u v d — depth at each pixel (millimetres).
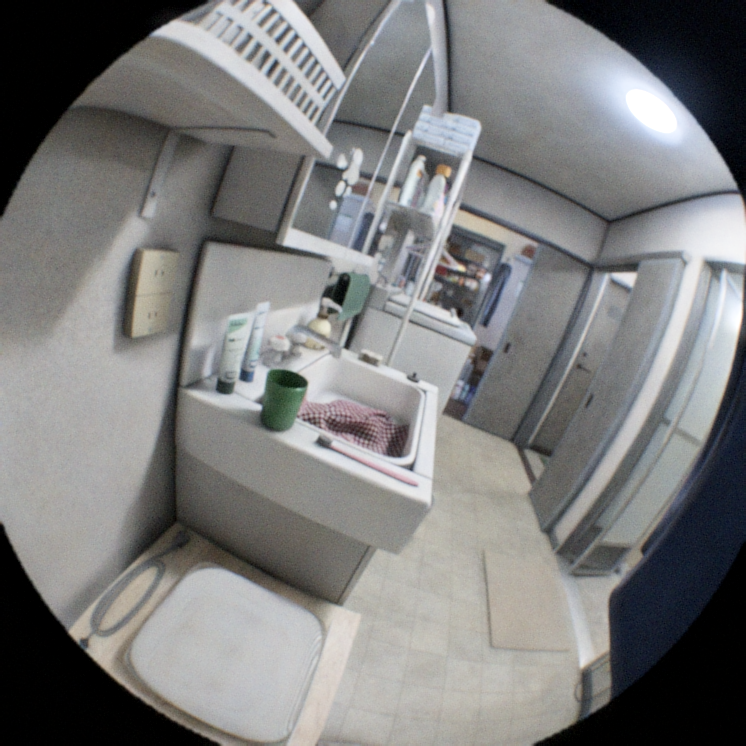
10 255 129
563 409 2895
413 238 2698
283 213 420
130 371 397
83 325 284
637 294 1601
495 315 3724
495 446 2789
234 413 515
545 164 1956
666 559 185
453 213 1877
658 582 177
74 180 181
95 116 147
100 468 371
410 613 1026
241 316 529
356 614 561
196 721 177
